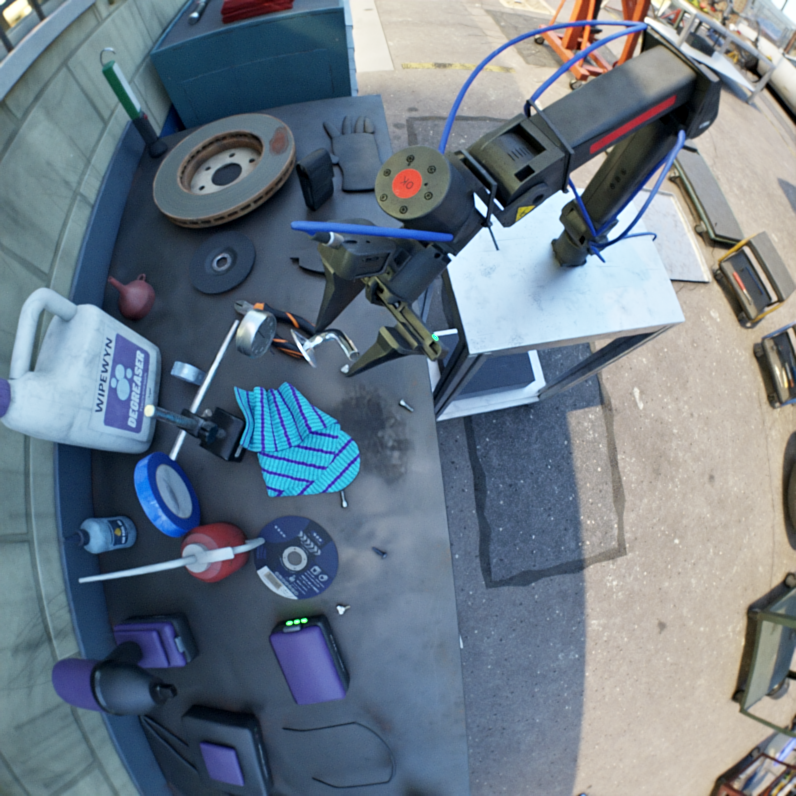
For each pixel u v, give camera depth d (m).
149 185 0.661
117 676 0.257
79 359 0.370
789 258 1.688
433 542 0.514
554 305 0.590
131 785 0.310
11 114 0.274
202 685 0.454
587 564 1.308
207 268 0.599
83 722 0.308
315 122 0.688
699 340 1.519
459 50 2.007
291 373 0.566
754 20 1.080
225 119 0.638
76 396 0.360
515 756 1.104
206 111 0.821
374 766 0.424
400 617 0.489
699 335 1.525
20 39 0.213
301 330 0.581
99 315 0.404
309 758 0.426
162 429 0.547
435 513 0.523
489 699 1.186
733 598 1.224
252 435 0.526
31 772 0.135
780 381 1.344
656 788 0.943
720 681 1.108
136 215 0.643
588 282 0.601
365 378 0.564
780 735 0.802
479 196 0.275
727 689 1.086
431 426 0.549
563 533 1.340
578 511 1.357
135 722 0.410
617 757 1.055
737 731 0.972
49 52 0.289
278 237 0.619
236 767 0.366
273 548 0.509
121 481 0.527
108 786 0.260
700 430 1.420
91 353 0.386
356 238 0.277
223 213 0.580
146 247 0.623
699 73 0.180
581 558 1.315
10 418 0.279
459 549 1.334
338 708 0.453
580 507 1.360
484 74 1.930
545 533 1.341
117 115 0.573
